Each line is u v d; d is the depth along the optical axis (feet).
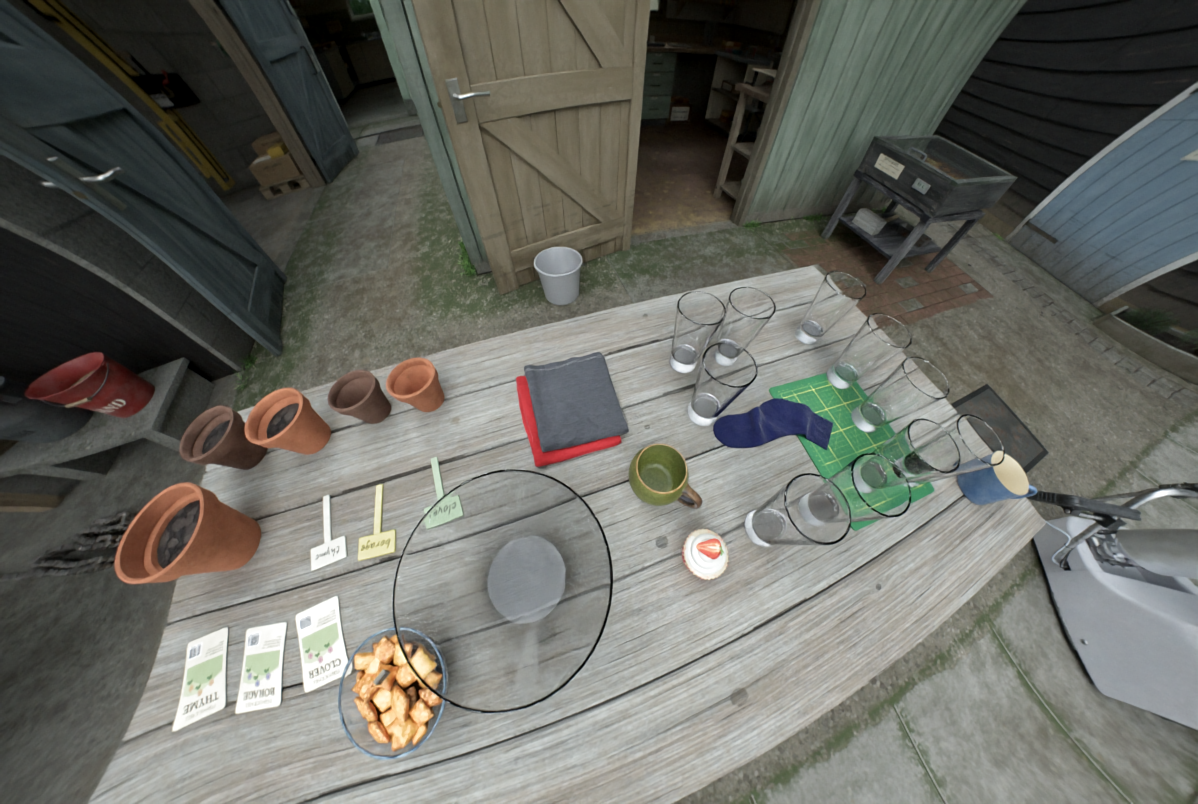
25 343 3.317
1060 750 2.564
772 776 2.603
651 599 1.424
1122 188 6.286
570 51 3.754
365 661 1.082
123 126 3.345
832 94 5.658
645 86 10.975
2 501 3.350
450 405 1.967
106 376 3.321
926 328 6.147
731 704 1.199
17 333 3.217
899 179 5.647
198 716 1.043
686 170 9.882
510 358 2.179
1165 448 4.642
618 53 4.001
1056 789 2.428
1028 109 7.226
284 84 7.237
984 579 1.423
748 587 1.452
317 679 1.171
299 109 7.922
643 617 1.384
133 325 3.696
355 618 1.326
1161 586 2.893
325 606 1.334
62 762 2.418
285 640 1.245
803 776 2.588
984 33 5.100
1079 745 2.590
